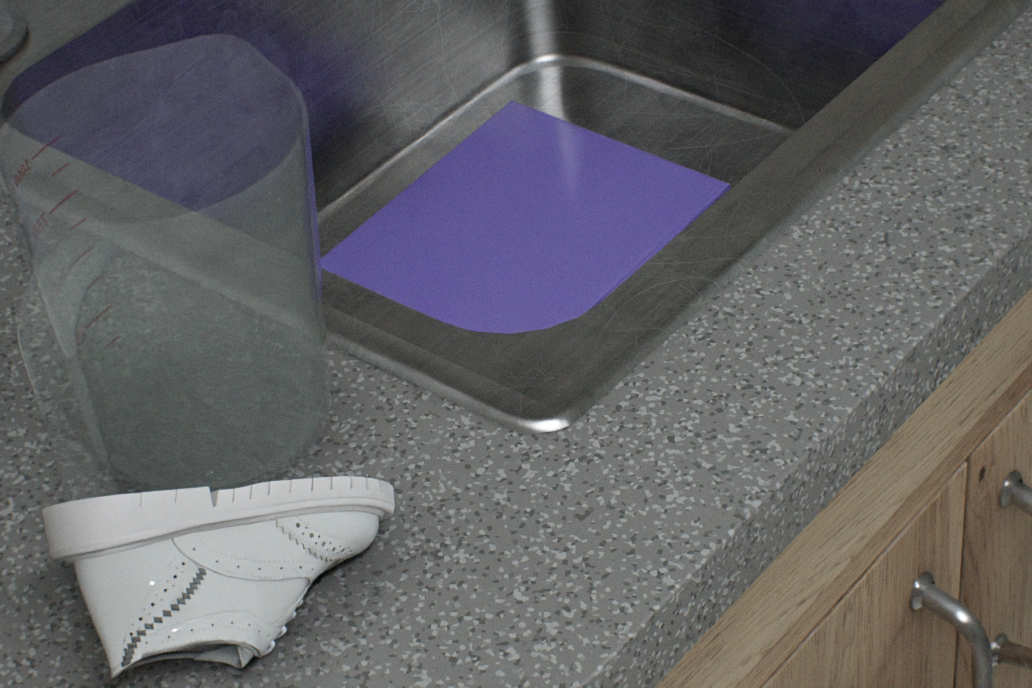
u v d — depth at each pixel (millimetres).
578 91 1495
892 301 983
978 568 1246
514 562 877
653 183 1357
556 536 886
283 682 837
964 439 1159
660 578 864
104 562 801
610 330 978
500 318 1285
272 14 1321
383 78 1417
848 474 952
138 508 800
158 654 836
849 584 1104
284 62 1341
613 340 972
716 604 892
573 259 1315
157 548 807
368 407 955
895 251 1010
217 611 814
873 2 1348
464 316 1290
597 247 1320
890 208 1035
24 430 960
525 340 978
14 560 898
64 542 799
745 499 894
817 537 1052
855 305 983
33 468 940
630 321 982
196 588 811
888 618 1163
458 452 928
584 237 1328
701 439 924
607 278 1298
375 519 866
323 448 937
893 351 957
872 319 975
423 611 860
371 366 975
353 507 849
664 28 1465
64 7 1227
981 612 1276
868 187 1049
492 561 878
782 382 947
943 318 974
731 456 914
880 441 967
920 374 976
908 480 1118
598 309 990
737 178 1406
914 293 986
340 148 1405
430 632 852
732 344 969
